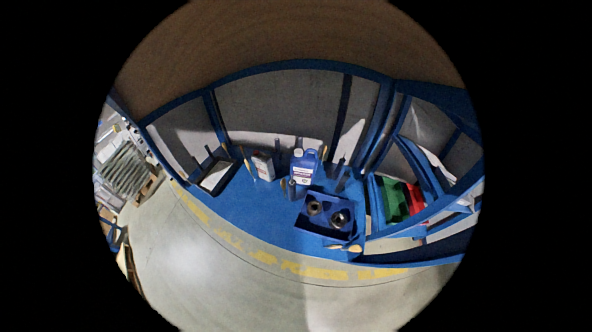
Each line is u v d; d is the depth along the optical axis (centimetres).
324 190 57.1
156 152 33.2
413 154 24.5
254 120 72.4
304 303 23.7
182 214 59.3
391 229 26.3
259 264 43.0
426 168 17.6
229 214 47.5
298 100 52.6
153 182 83.7
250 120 73.4
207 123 79.7
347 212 46.0
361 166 63.8
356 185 57.7
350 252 31.8
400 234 30.6
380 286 19.0
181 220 55.0
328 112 52.0
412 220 16.7
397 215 39.4
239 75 44.0
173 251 32.3
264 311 18.8
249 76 46.7
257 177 65.7
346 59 22.3
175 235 43.2
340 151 67.9
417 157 22.4
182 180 59.8
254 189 59.2
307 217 46.4
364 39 6.1
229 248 48.2
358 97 38.8
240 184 61.9
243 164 75.0
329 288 29.5
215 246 47.2
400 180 59.4
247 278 35.2
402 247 32.4
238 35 7.6
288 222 45.4
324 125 58.9
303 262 44.1
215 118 77.3
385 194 48.4
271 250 49.9
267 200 54.1
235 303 20.0
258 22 5.0
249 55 21.3
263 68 39.2
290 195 47.0
